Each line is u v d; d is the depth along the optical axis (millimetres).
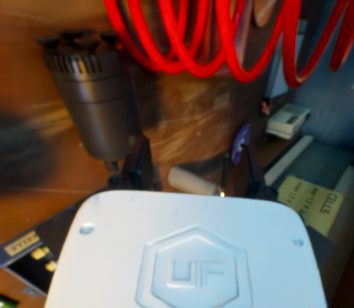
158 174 442
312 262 75
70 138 273
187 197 83
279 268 70
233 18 278
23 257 298
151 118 358
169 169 462
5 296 310
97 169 325
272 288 66
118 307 58
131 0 213
